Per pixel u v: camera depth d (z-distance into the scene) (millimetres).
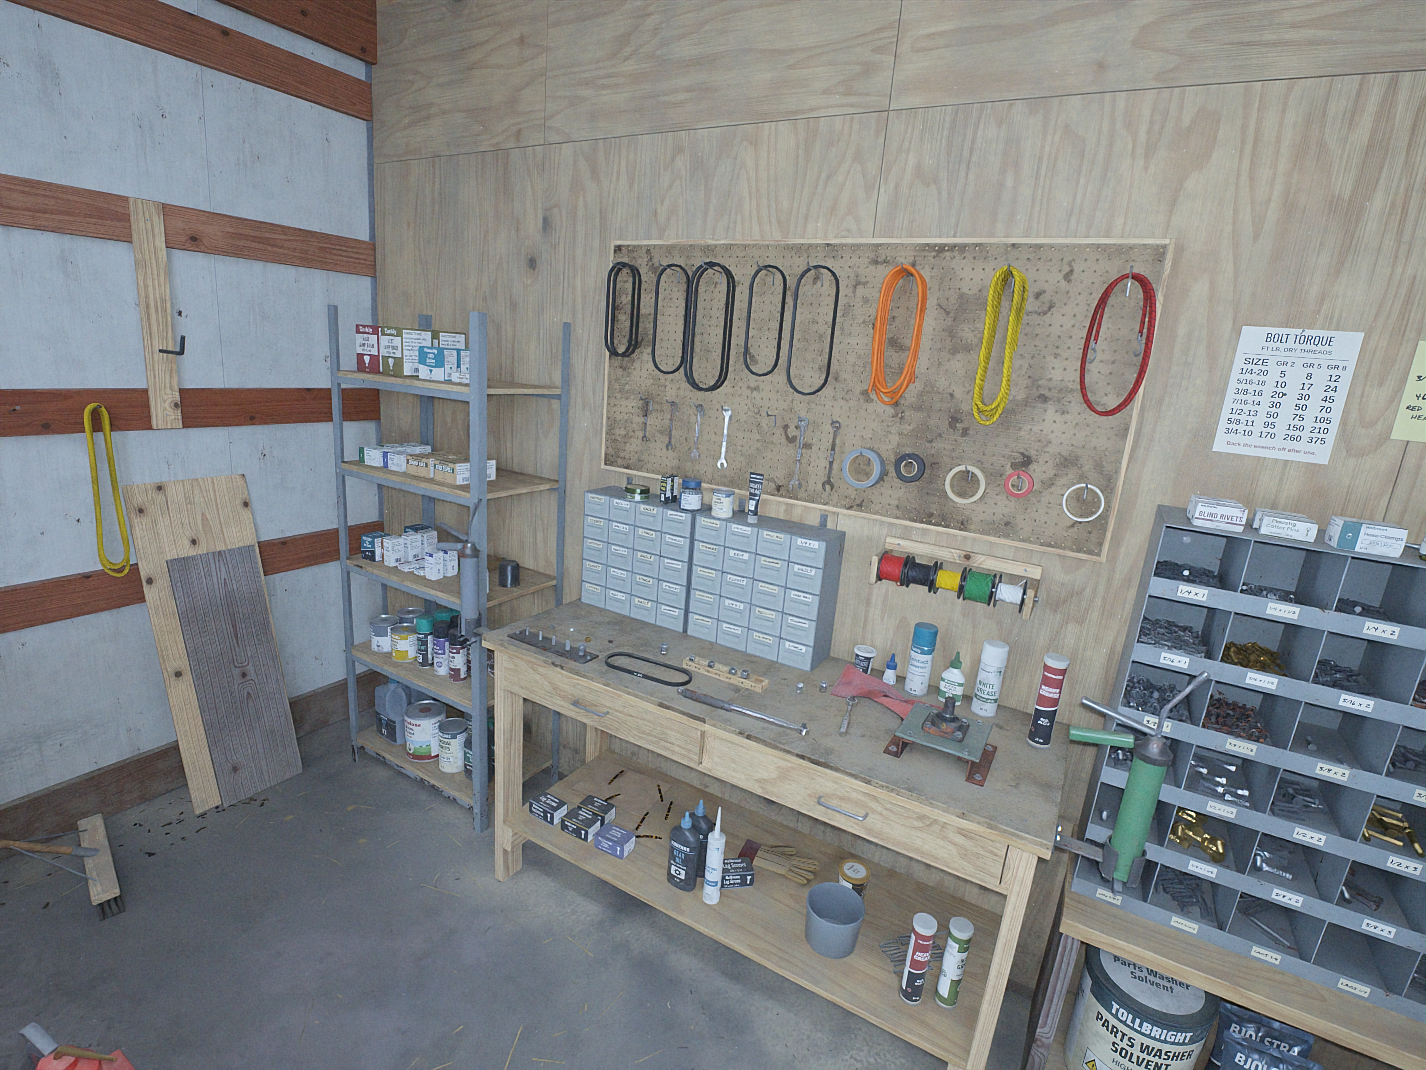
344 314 2900
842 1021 1930
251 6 2314
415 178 2728
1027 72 1637
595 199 2319
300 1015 1808
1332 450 1476
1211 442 1585
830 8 1835
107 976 1855
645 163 2200
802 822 2339
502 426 2721
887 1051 1851
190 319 2419
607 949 2106
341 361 2929
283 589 2903
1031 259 1683
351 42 2623
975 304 1765
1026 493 1735
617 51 2179
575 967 2034
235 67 2345
